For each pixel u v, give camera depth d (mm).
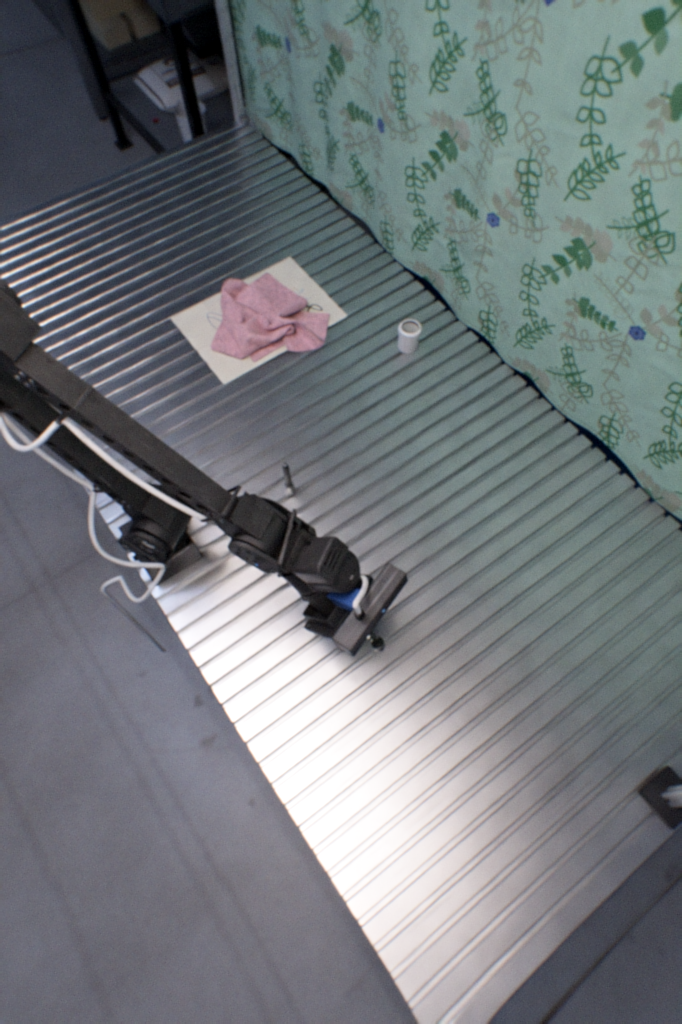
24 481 2069
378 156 1266
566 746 965
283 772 940
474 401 1248
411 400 1245
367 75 1175
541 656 1013
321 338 1300
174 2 1767
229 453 1192
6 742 1715
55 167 2753
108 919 1536
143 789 1661
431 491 1159
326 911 1539
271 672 1016
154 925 1530
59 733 1724
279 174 1532
